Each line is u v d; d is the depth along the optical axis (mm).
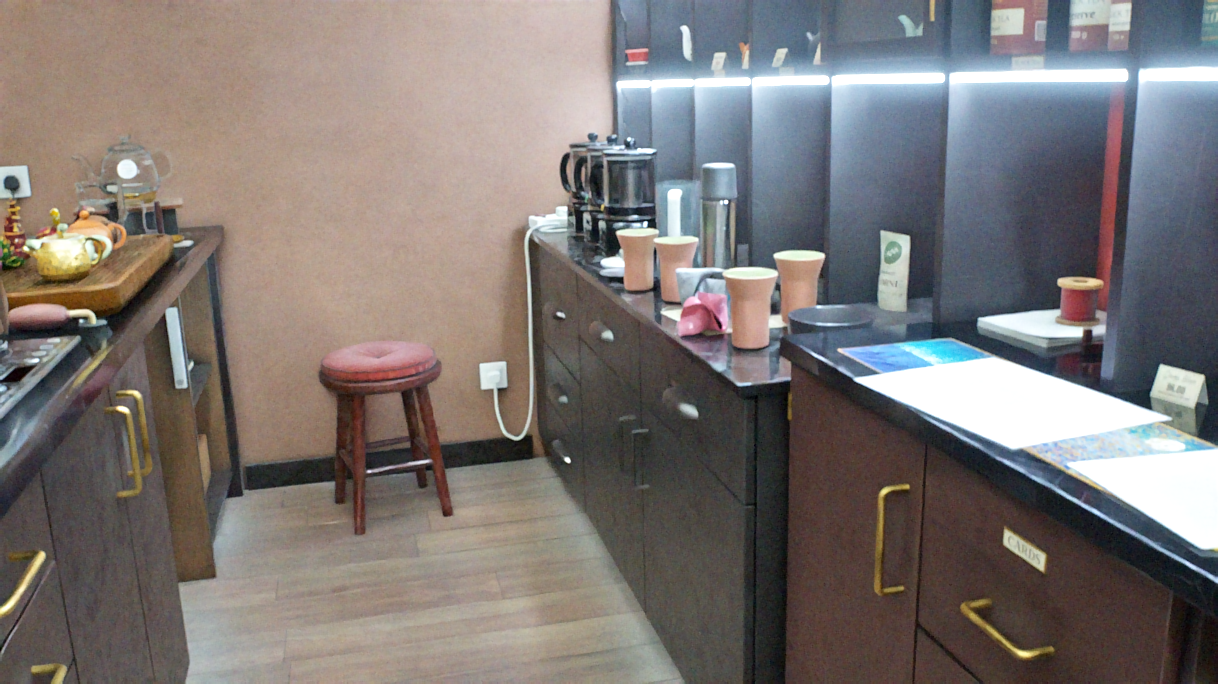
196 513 2621
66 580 1331
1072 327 1452
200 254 2564
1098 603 892
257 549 2839
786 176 2228
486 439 3421
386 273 3224
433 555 2776
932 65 1498
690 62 2880
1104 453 998
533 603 2503
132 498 1743
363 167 3135
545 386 3229
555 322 2971
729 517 1648
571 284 2703
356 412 2864
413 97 3123
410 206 3195
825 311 1687
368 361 2873
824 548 1444
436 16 3086
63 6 2836
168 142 2984
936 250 1531
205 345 3064
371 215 3173
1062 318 1474
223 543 2882
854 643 1375
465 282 3291
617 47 3192
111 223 2195
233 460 3182
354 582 2633
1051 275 1572
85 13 2854
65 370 1466
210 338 3063
